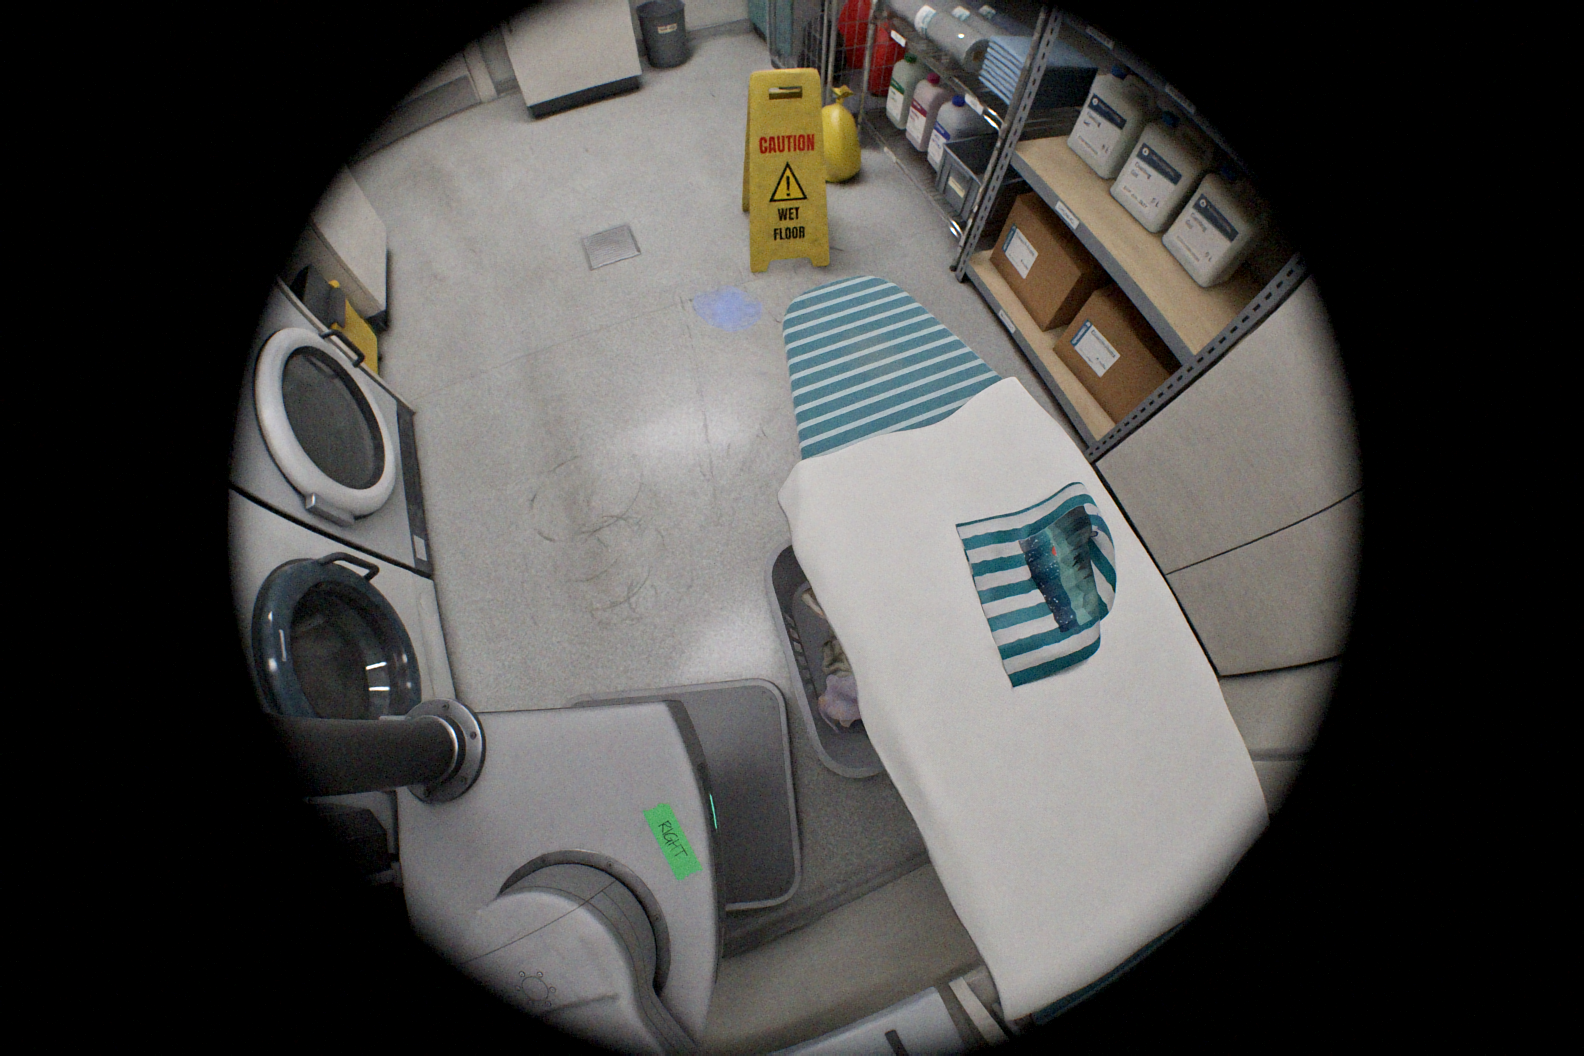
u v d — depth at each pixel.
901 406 0.584
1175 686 0.475
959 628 0.493
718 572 1.403
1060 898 0.406
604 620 1.348
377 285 1.579
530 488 1.479
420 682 1.058
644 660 1.314
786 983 0.807
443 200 1.953
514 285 1.766
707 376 1.633
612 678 1.295
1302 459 0.847
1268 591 1.016
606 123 2.140
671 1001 0.335
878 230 1.895
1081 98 1.332
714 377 1.632
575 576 1.389
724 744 1.019
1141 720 0.463
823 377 0.595
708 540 1.435
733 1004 0.788
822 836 1.175
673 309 1.730
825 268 1.814
